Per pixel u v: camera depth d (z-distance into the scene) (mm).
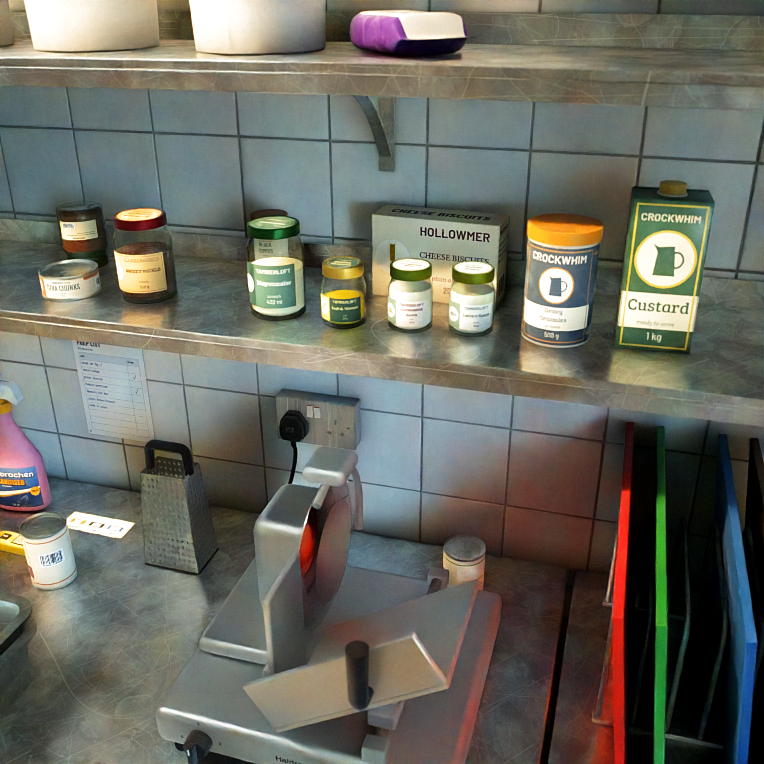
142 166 1354
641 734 1118
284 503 1161
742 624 881
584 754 1090
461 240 1140
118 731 1126
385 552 1477
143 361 1522
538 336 1048
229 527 1546
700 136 1098
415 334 1087
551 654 1253
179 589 1390
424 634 984
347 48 1062
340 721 1049
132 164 1357
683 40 1050
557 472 1375
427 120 1194
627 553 985
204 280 1284
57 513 1401
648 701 1169
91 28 1031
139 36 1070
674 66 846
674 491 1329
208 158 1314
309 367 1068
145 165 1351
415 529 1510
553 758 1085
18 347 1596
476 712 1099
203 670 1127
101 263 1342
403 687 895
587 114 1126
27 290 1248
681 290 993
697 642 1272
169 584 1401
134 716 1150
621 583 934
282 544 1119
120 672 1223
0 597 1174
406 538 1524
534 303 1036
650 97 820
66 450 1676
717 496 1246
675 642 1273
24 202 1450
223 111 1274
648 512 1359
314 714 954
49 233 1456
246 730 1039
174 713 1063
